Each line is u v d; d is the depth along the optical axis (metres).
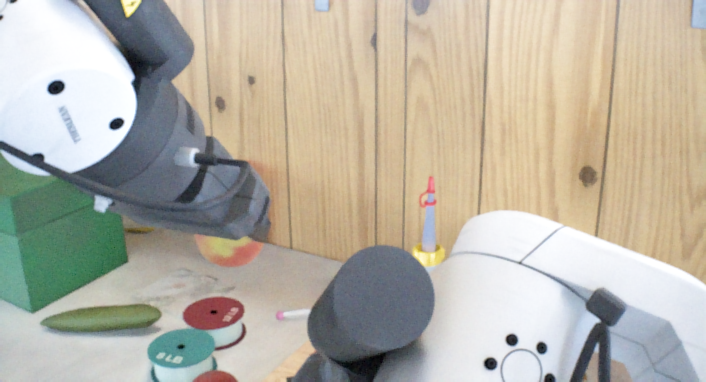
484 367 0.192
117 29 0.303
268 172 1.049
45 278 0.845
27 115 0.242
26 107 0.240
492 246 0.218
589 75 0.751
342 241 1.005
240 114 1.050
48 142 0.259
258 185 0.430
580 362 0.187
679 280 0.197
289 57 0.972
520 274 0.207
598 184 0.776
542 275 0.206
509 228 0.219
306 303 0.877
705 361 0.180
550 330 0.198
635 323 0.204
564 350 0.198
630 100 0.733
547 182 0.811
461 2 0.813
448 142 0.870
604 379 0.181
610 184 0.769
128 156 0.323
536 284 0.204
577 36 0.748
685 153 0.713
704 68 0.680
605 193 0.774
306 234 1.039
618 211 0.771
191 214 0.410
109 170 0.323
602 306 0.190
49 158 0.265
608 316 0.188
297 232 1.048
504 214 0.226
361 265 0.197
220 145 0.409
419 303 0.196
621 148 0.751
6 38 0.250
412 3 0.848
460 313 0.207
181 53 0.337
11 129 0.241
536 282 0.205
